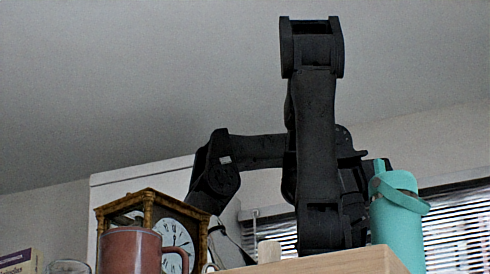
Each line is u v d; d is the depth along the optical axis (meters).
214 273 1.405
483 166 3.990
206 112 4.227
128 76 4.000
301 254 1.557
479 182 4.007
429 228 4.016
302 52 1.689
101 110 4.204
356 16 3.698
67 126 4.305
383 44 3.844
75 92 4.089
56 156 4.514
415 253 1.684
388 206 1.714
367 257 1.338
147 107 4.189
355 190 2.106
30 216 4.715
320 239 1.576
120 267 1.508
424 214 1.731
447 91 4.118
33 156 4.511
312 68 1.679
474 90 4.115
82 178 4.685
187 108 4.199
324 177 1.612
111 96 4.117
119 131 4.344
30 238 4.669
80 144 4.430
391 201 1.716
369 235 2.065
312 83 1.670
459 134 4.143
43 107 4.179
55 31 3.750
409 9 3.668
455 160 4.107
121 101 4.149
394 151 4.213
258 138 2.075
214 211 1.973
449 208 4.073
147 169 4.163
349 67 3.968
